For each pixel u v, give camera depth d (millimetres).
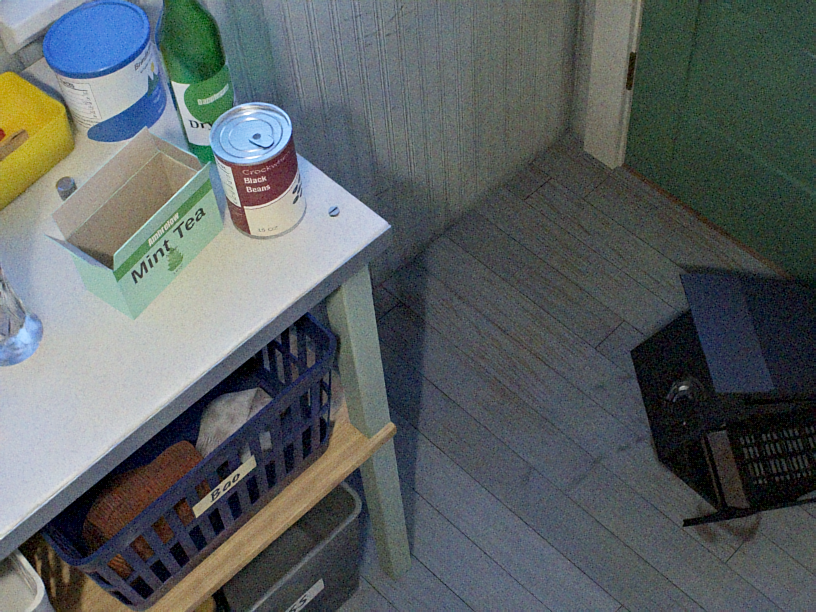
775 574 1800
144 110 1158
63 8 1144
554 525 1873
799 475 1899
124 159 1030
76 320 1047
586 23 2106
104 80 1099
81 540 1360
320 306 2056
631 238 2207
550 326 2099
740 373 1511
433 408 2012
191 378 1005
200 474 1171
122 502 1333
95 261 985
